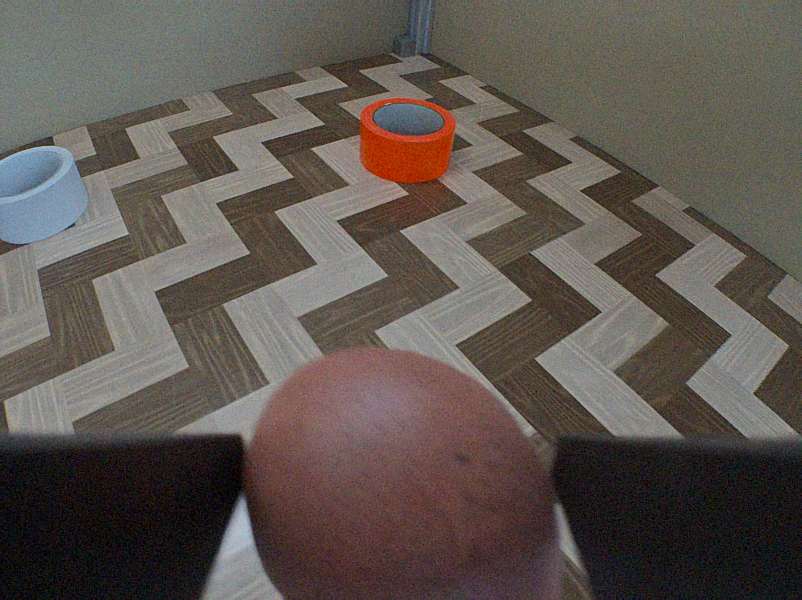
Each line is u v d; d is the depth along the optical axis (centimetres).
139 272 39.6
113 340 34.6
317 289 39.8
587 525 7.5
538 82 64.2
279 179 50.3
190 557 6.7
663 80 49.8
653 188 55.2
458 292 40.7
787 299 43.6
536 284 42.1
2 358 32.5
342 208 47.5
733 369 37.0
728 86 44.2
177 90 61.6
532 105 66.8
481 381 34.8
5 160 42.2
